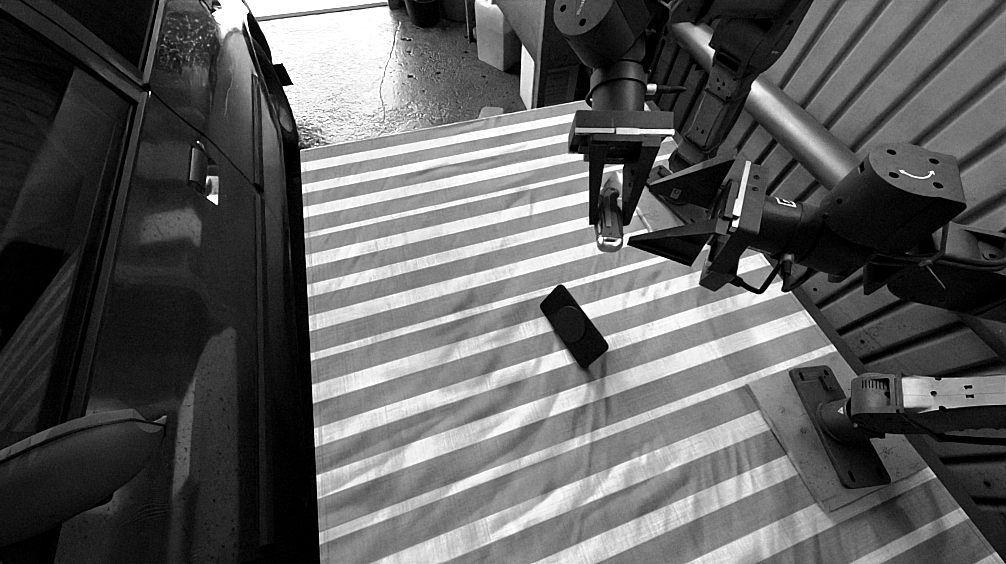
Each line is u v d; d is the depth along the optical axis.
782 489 0.593
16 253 1.067
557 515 0.562
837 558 0.551
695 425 0.636
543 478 0.586
